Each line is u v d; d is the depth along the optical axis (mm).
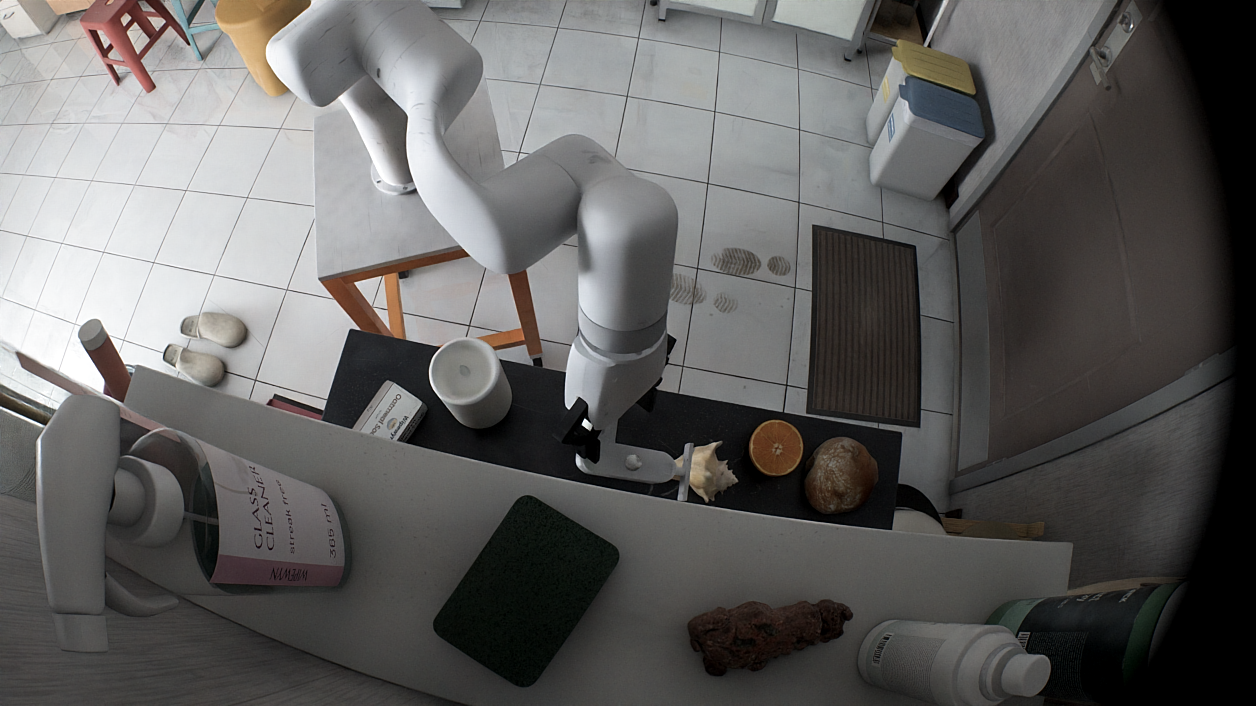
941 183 1787
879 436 787
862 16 1900
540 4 2338
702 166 2002
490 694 335
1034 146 1302
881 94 1852
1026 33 1291
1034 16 1229
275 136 2200
